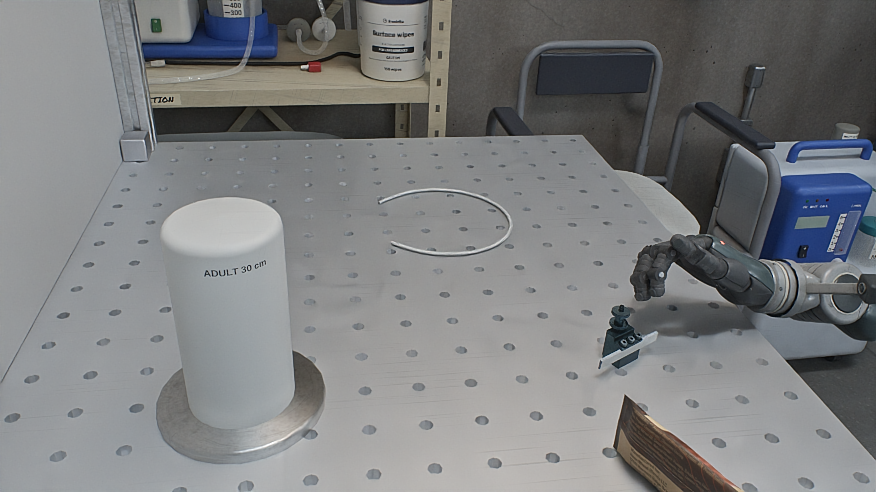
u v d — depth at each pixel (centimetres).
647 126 191.7
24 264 73.8
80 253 87.9
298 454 61.3
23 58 75.9
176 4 136.1
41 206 78.9
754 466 62.4
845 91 207.5
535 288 85.4
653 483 59.2
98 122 100.6
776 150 179.1
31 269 75.5
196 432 61.4
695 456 55.1
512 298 83.3
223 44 142.0
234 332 56.9
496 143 125.1
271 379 61.2
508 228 98.1
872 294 70.5
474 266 89.1
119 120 111.2
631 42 179.2
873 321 80.1
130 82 110.5
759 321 177.7
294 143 121.2
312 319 78.1
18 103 74.1
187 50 140.1
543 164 117.9
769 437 66.2
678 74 194.9
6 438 61.6
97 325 75.6
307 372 68.7
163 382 68.4
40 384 67.5
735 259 75.0
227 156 115.2
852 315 78.8
